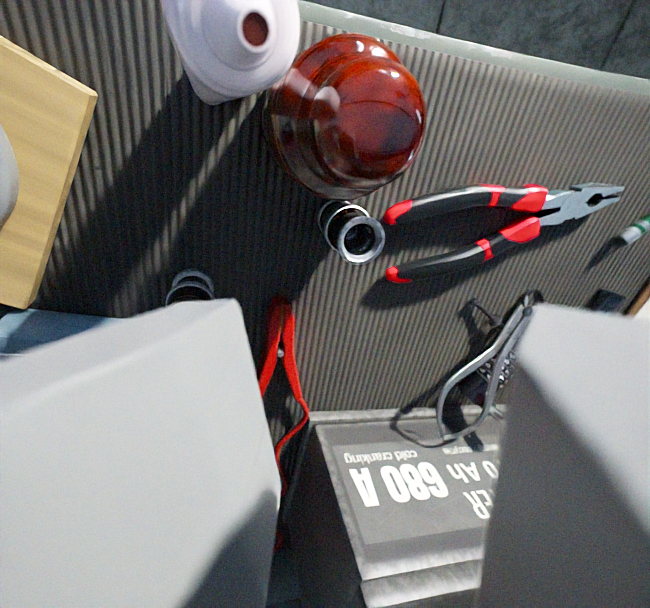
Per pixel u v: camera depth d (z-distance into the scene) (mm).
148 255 237
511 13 983
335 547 267
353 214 215
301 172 175
